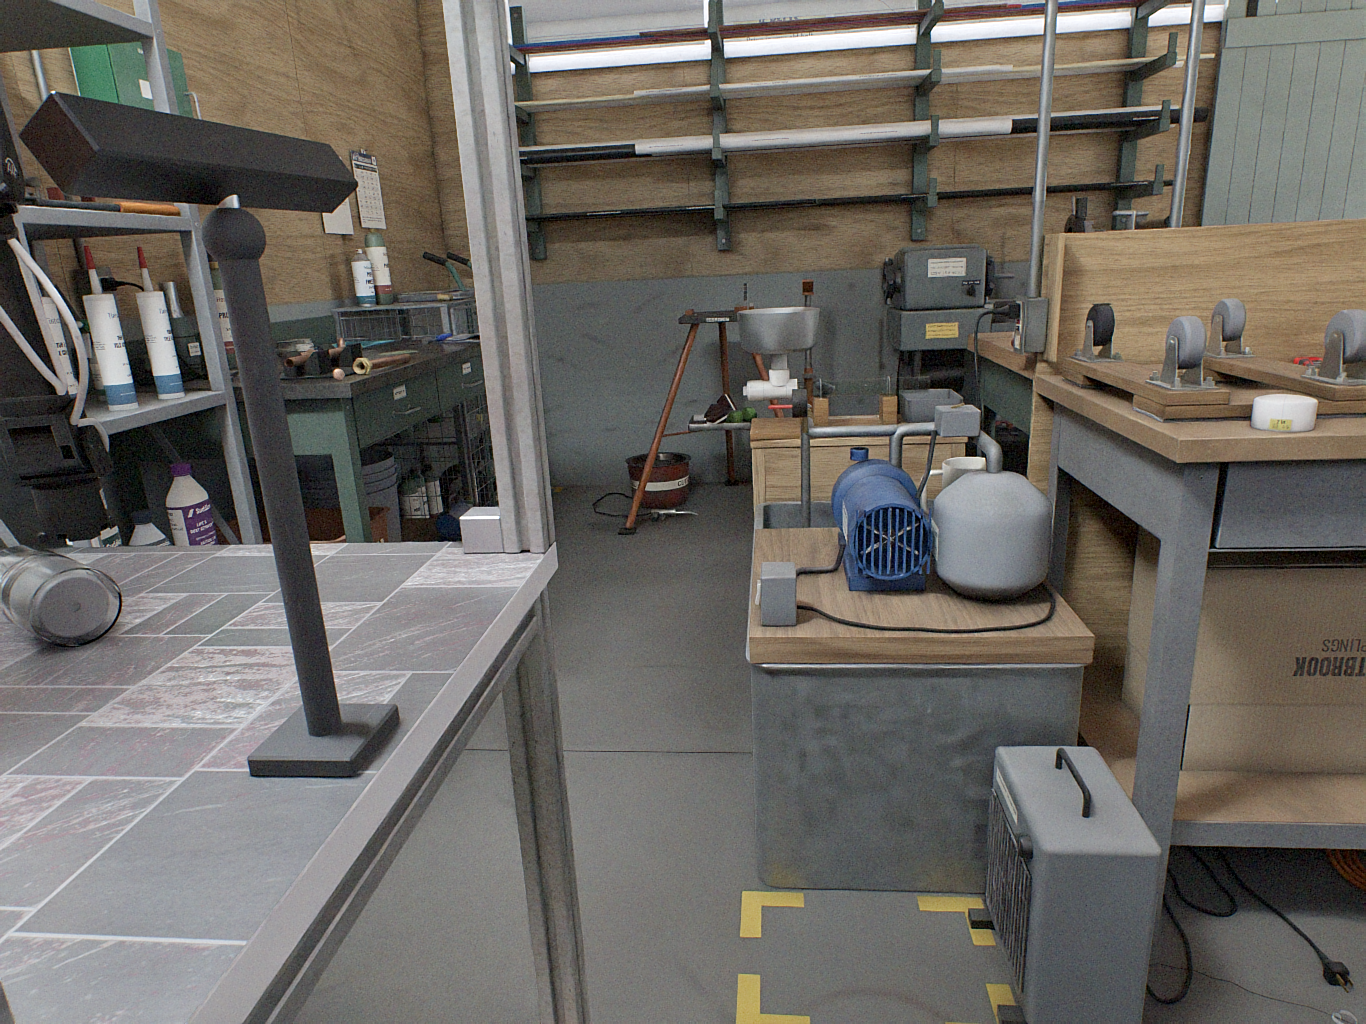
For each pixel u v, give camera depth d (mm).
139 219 1639
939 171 3944
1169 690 1271
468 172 711
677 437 4419
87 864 398
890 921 1479
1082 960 1196
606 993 1361
